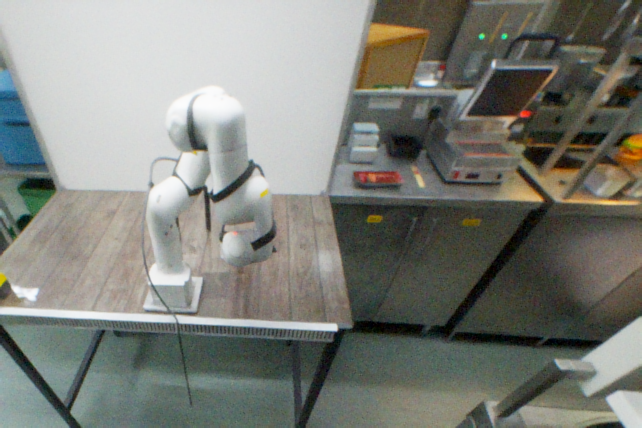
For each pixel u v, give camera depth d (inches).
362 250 64.82
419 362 78.62
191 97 22.49
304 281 40.88
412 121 65.59
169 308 37.51
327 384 75.35
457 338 82.96
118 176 54.83
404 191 56.26
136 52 42.29
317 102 44.67
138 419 70.89
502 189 55.97
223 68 42.76
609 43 96.73
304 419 55.03
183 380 76.87
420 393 73.38
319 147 48.86
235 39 40.50
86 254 45.36
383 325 86.22
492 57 93.19
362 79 64.37
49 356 82.16
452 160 55.62
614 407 23.02
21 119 54.79
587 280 63.50
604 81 48.26
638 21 92.86
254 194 25.08
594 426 34.15
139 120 48.21
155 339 84.89
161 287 35.47
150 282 32.65
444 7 94.65
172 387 75.74
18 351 47.89
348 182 58.70
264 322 36.89
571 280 63.87
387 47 63.24
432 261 65.09
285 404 72.39
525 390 28.57
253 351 81.77
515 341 81.97
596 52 86.57
